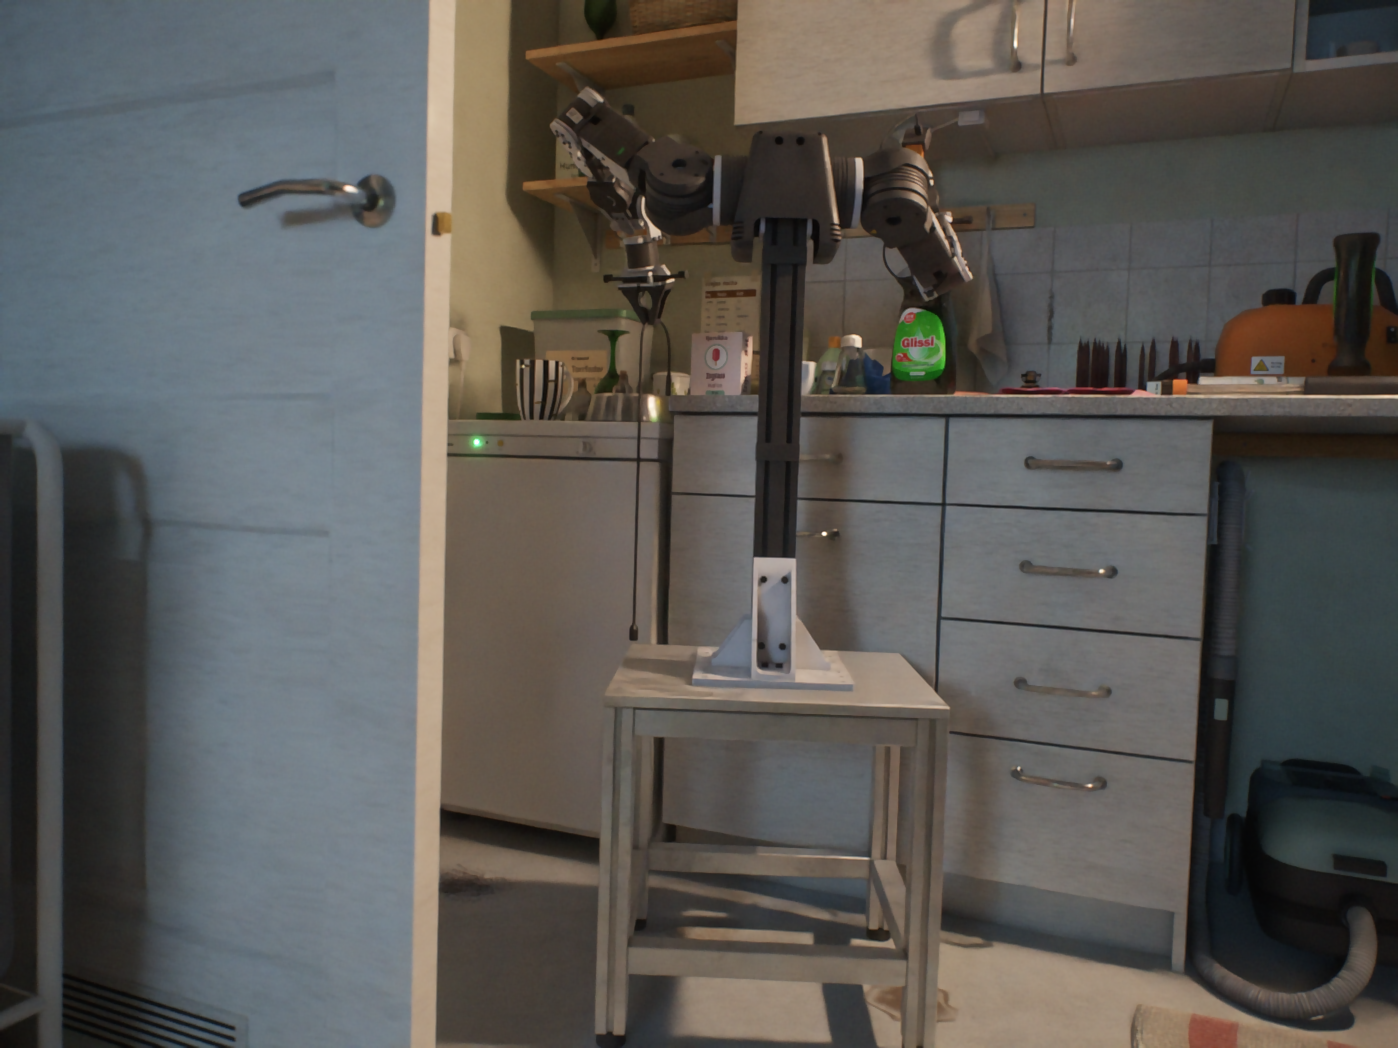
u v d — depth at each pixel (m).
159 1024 1.205
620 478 2.015
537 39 2.638
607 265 2.695
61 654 1.083
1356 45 1.793
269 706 1.137
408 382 1.046
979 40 1.983
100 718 1.239
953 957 1.719
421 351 1.038
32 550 1.276
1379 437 2.019
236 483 1.138
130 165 1.191
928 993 1.398
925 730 1.382
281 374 1.121
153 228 1.180
